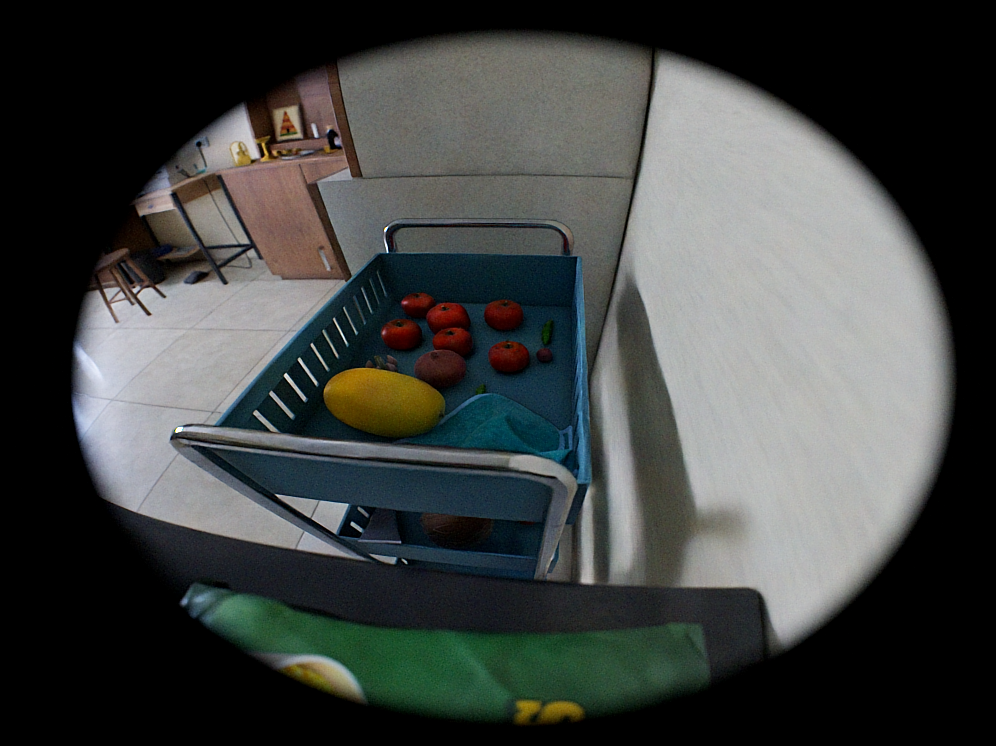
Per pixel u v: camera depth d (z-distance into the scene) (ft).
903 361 0.316
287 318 5.941
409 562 2.627
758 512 0.549
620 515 1.499
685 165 0.983
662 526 0.985
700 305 0.871
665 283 1.163
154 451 3.814
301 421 1.333
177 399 4.485
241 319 5.974
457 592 0.502
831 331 0.429
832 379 0.423
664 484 1.015
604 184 1.704
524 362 1.525
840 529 0.371
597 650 0.379
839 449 0.398
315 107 5.337
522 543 1.899
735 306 0.694
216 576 0.502
